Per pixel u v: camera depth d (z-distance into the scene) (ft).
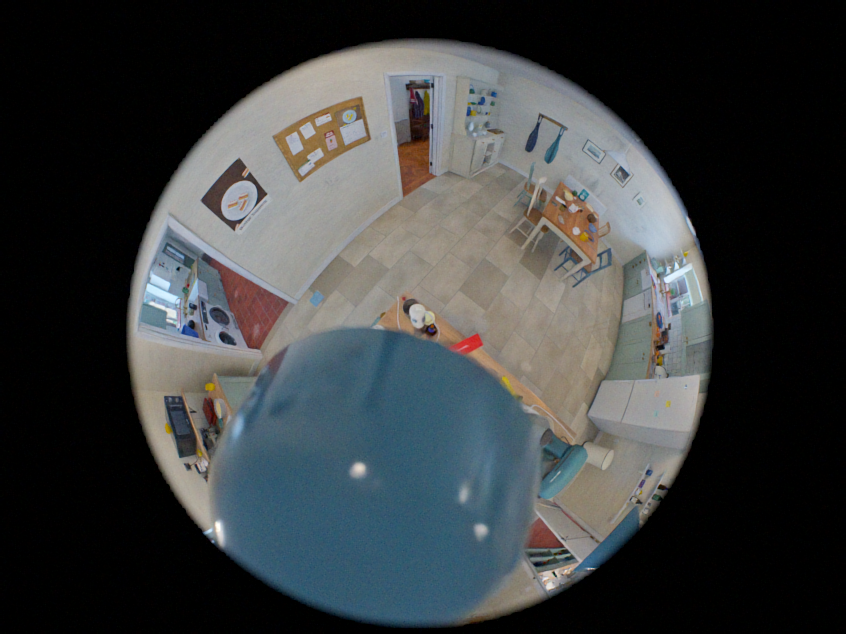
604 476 3.048
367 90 1.515
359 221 6.699
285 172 2.580
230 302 6.956
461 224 7.195
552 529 2.078
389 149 4.495
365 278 6.782
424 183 7.834
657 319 3.039
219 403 2.822
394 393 0.236
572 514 2.888
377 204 6.711
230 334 5.408
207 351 3.178
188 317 3.738
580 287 6.598
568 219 4.496
